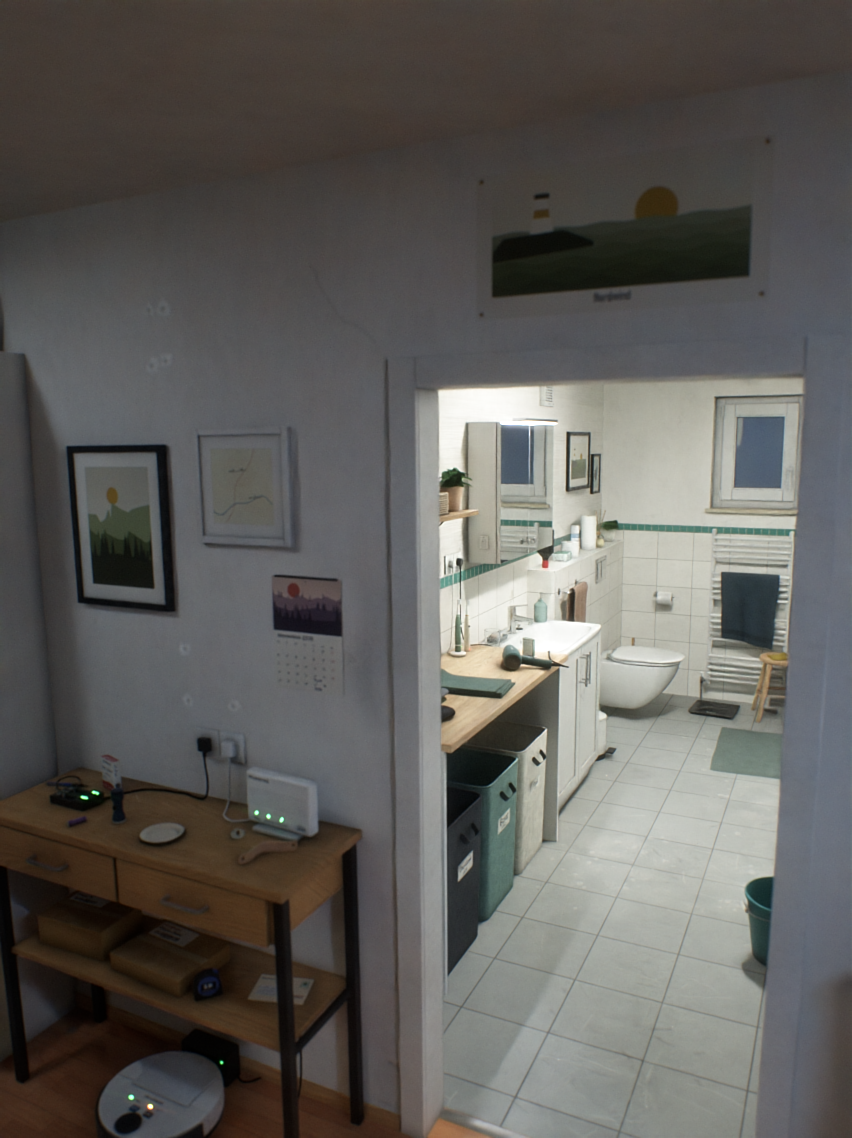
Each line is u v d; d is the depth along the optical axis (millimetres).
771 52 1420
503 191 1792
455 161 1829
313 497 2115
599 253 1725
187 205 2153
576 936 3194
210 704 2365
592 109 1672
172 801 2374
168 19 1293
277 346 2096
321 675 2180
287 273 2053
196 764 2422
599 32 1351
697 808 4299
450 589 3887
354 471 2053
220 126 1742
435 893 2211
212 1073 2377
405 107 1656
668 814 4235
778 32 1348
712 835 4001
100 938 2316
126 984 2229
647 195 1668
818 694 1652
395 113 1686
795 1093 1802
